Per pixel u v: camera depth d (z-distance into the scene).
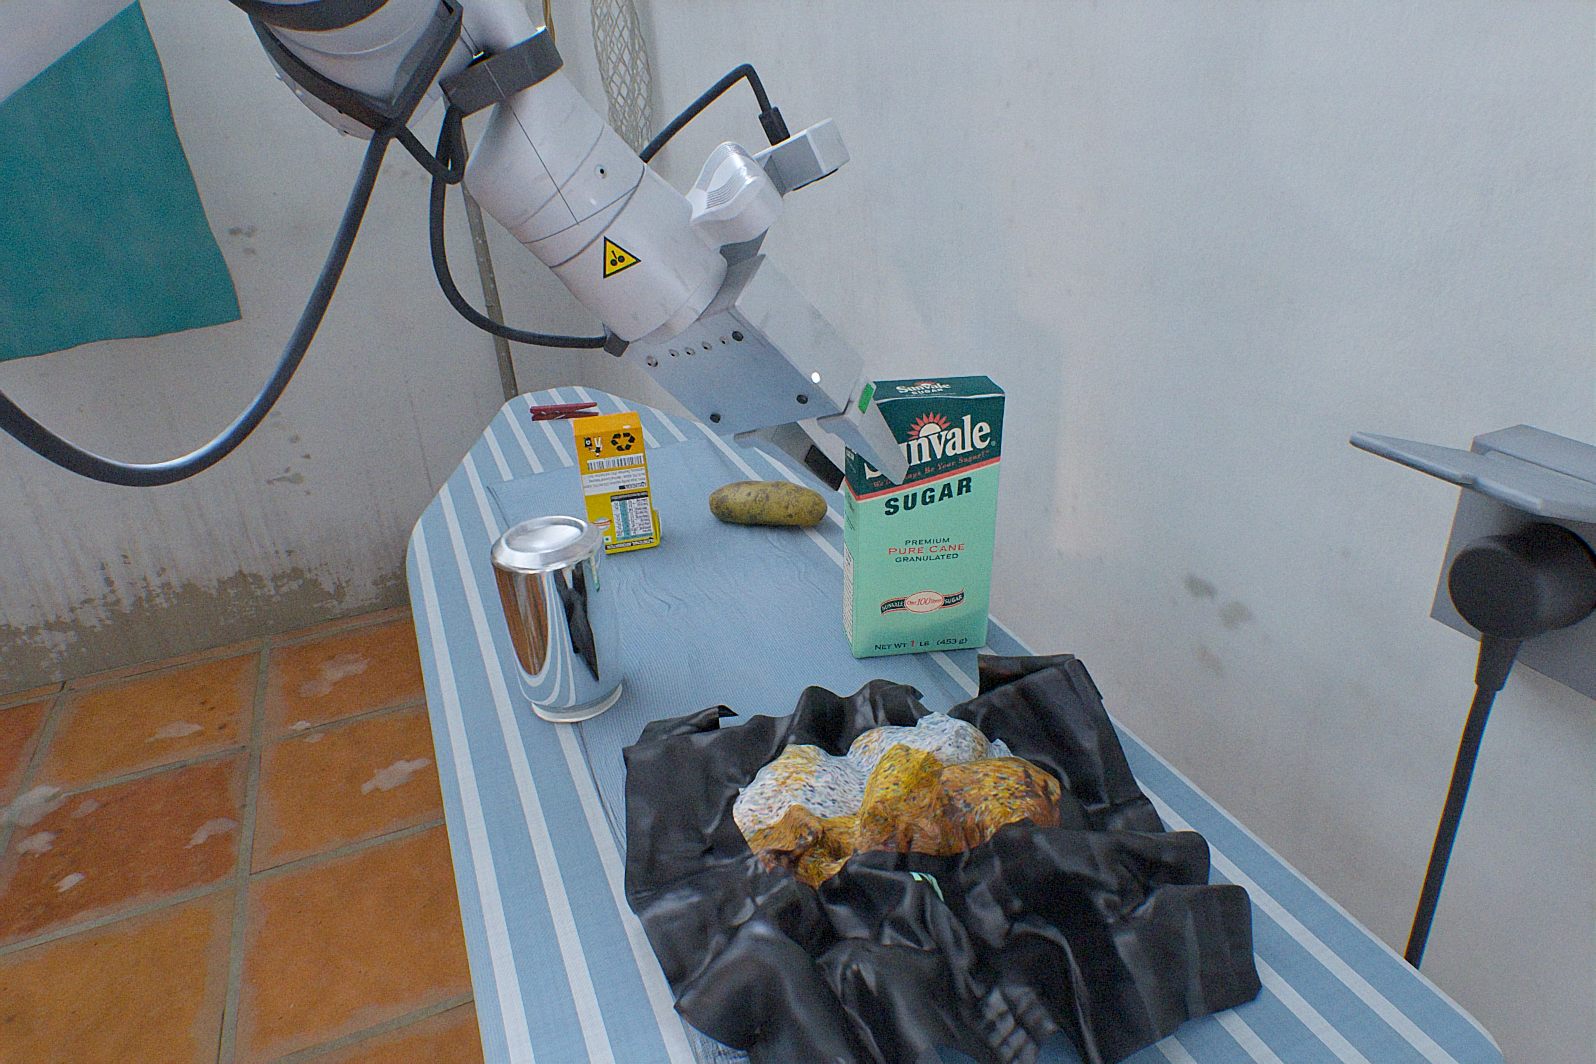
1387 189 0.457
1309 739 0.570
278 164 2.149
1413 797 0.514
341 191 2.213
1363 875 0.555
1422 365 0.459
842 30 0.899
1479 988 0.502
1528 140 0.398
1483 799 0.477
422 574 0.823
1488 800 0.475
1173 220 0.581
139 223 1.802
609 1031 0.434
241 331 2.241
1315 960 0.447
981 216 0.760
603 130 0.479
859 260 0.966
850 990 0.412
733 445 1.045
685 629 0.722
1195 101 0.548
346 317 2.312
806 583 0.771
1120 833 0.466
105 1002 1.546
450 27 0.412
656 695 0.651
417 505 2.536
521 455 1.051
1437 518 0.468
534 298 2.455
